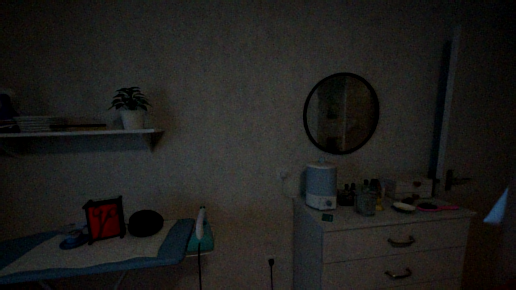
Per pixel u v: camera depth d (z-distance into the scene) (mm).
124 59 1172
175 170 1309
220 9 1202
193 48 1214
